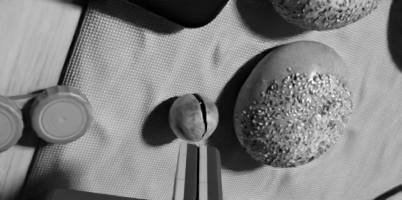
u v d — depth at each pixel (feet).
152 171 0.952
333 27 0.866
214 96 0.935
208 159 0.679
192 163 0.662
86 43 0.782
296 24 0.865
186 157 0.675
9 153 0.822
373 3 0.848
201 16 0.792
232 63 0.918
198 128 0.846
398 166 1.273
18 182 0.852
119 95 0.847
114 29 0.791
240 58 0.921
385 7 1.014
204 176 0.636
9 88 0.774
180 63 0.872
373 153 1.207
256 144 0.921
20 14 0.732
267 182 1.098
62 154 0.851
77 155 0.865
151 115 0.894
